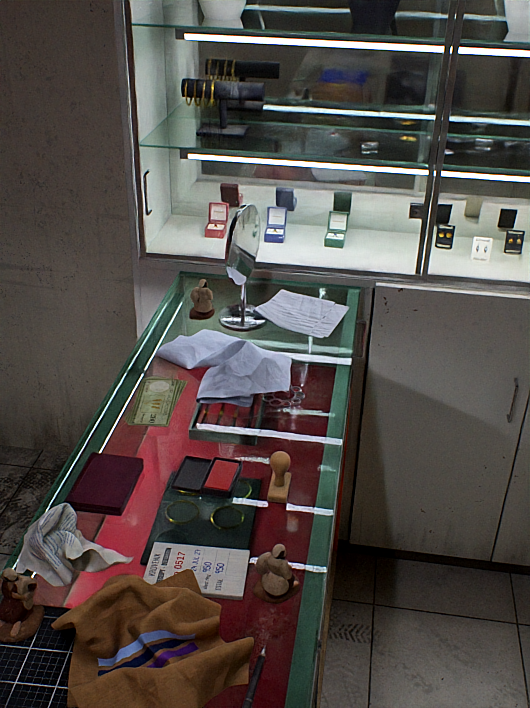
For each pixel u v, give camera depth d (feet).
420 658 6.857
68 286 8.037
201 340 5.344
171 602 3.183
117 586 3.149
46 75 6.959
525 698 6.537
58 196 7.540
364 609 7.308
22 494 8.567
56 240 7.787
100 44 6.748
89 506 3.929
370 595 7.453
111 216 7.560
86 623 3.056
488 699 6.523
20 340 8.479
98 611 3.113
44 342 8.443
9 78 7.025
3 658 3.195
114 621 3.176
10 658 3.195
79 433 9.018
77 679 3.096
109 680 3.001
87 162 7.317
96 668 3.151
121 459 4.225
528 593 7.512
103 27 6.672
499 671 6.758
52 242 7.806
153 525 4.901
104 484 4.049
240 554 3.691
